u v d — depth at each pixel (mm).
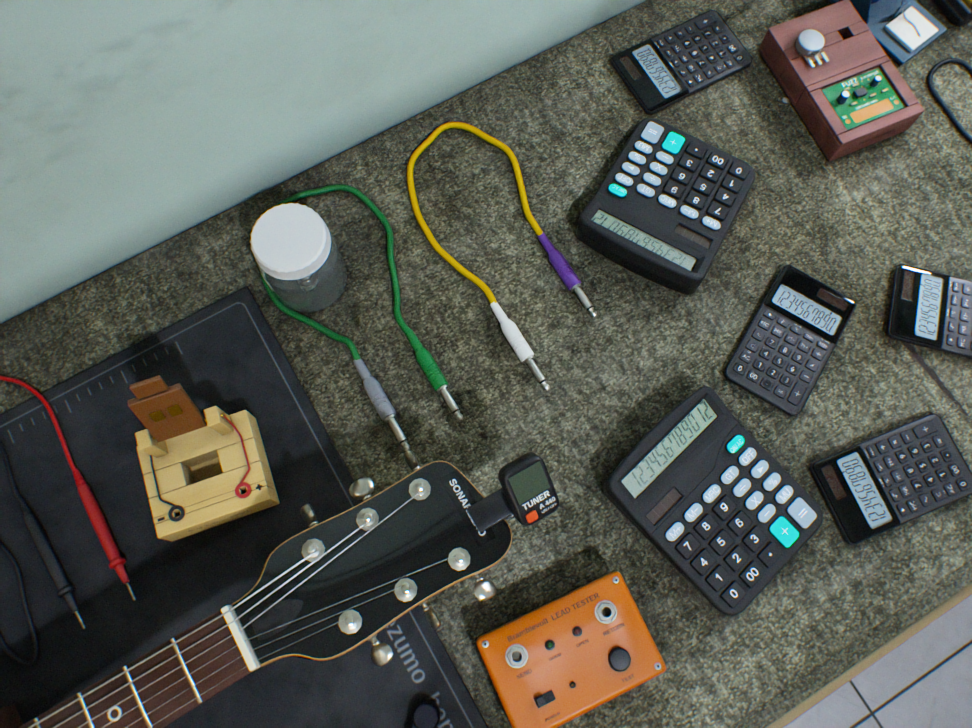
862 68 758
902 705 1370
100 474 665
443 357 703
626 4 811
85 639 627
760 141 772
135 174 641
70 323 707
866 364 707
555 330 712
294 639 519
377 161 759
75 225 655
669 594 647
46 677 618
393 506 557
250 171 717
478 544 554
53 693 615
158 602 636
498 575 650
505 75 789
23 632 628
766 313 711
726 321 717
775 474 658
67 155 586
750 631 640
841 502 661
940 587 652
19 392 688
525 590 647
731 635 639
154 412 589
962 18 800
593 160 763
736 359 699
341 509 660
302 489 664
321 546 540
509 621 630
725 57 791
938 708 1369
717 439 662
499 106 778
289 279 643
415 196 743
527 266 730
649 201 730
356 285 721
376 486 669
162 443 631
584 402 693
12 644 625
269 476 653
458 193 750
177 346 698
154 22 528
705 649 636
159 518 624
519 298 720
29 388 682
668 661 632
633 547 658
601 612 597
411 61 706
